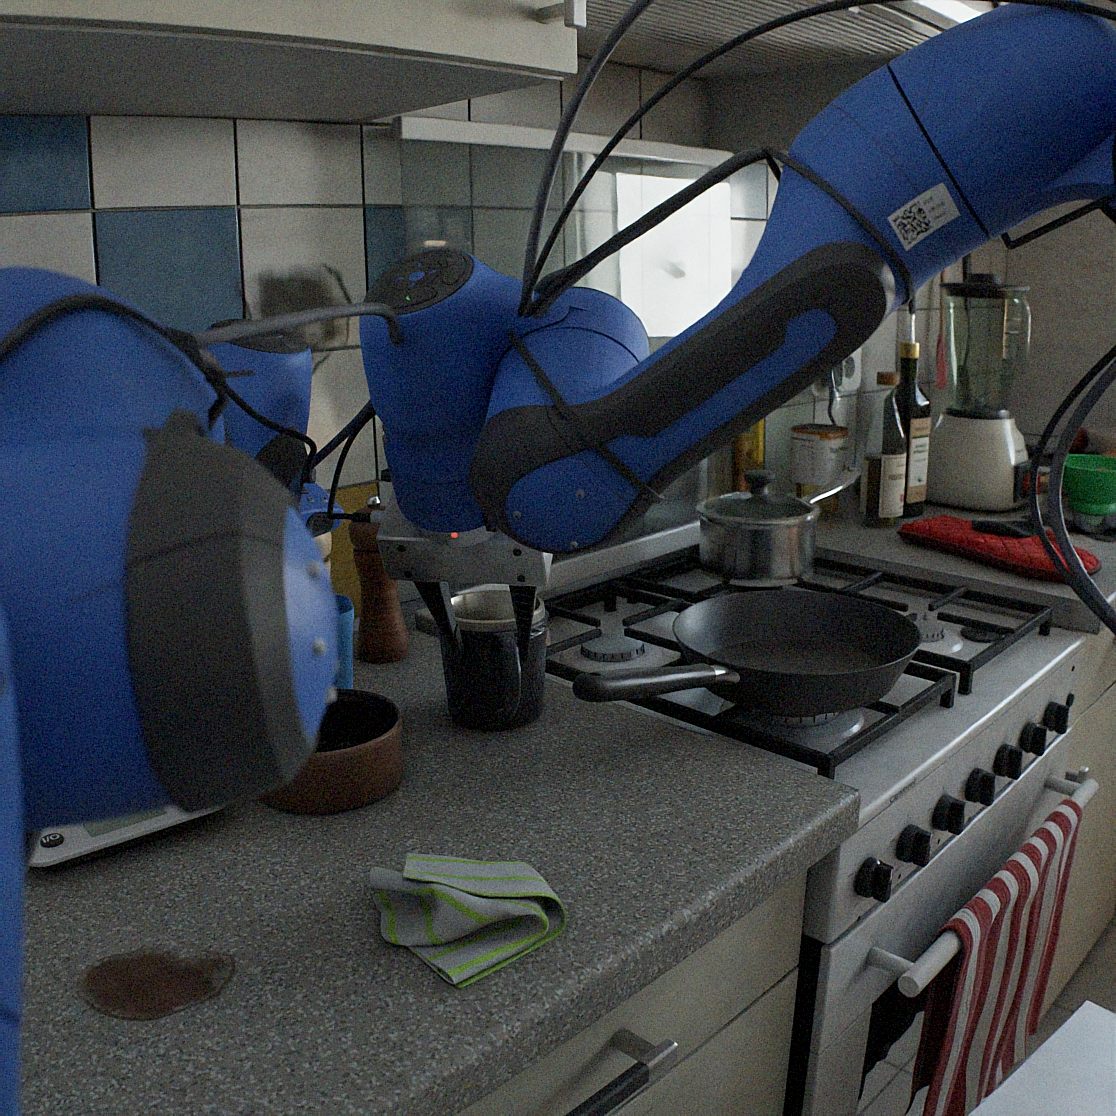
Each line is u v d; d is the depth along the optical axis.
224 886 0.674
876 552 1.448
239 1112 0.476
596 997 0.593
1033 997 1.147
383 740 0.780
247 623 0.255
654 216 0.572
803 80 1.331
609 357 0.606
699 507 1.345
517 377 0.597
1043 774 1.195
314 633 0.281
